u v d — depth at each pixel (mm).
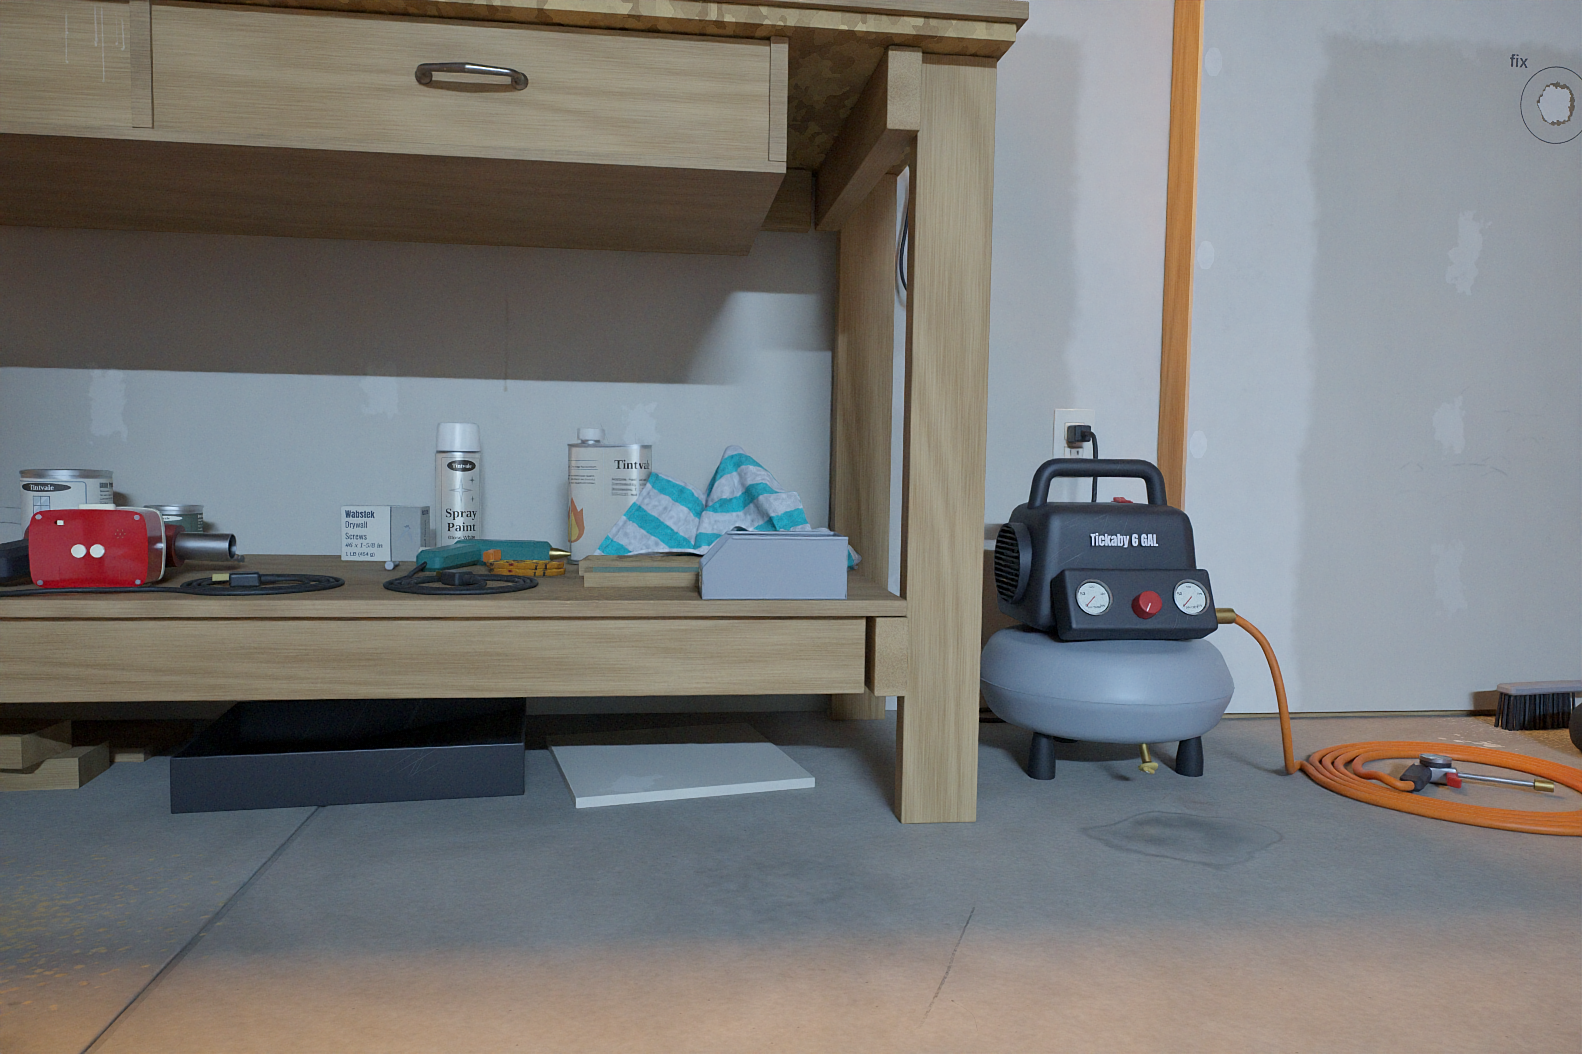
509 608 1148
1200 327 1728
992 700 1465
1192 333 1727
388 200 1313
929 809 1240
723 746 1513
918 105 1171
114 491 1633
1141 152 1804
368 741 1515
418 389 1680
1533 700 1744
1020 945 931
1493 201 1779
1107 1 1781
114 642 1116
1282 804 1335
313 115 1099
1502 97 1769
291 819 1219
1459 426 1796
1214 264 1724
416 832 1184
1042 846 1174
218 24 1082
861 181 1389
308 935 927
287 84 1094
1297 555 1773
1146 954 918
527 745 1548
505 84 1120
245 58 1087
